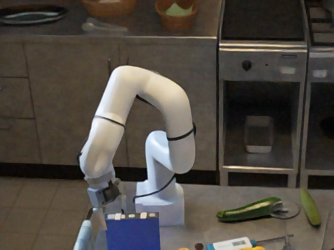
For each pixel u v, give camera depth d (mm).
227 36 3181
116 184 1832
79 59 3330
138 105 3424
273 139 3562
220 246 1891
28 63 3377
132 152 3575
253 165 3477
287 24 3273
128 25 3338
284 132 3739
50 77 3402
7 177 3818
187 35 3204
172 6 3434
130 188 2174
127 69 1746
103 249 1927
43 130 3573
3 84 3457
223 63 3150
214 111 3388
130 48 3266
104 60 3316
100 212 1821
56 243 3316
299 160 3497
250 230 1973
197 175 3659
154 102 1759
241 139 3695
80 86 3408
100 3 3388
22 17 3476
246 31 3218
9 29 3357
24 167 3775
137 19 3401
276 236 1945
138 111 3442
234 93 3988
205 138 3475
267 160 3511
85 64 3340
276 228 1976
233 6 3503
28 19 3449
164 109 1734
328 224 1981
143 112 3441
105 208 2118
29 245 3310
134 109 3438
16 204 3599
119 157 3602
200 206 2079
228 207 2070
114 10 3443
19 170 3790
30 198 3640
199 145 3502
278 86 3929
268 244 1917
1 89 3431
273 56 3101
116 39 3237
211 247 1889
